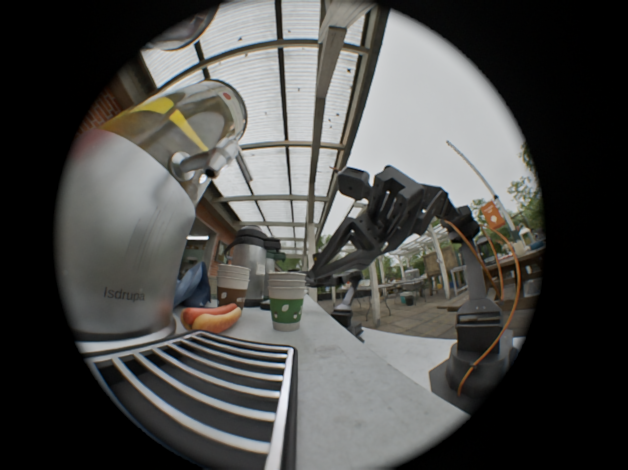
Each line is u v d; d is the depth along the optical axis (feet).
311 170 4.458
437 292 8.675
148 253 0.182
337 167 4.710
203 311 0.371
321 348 0.373
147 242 0.179
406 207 0.208
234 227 10.259
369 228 0.364
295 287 0.640
